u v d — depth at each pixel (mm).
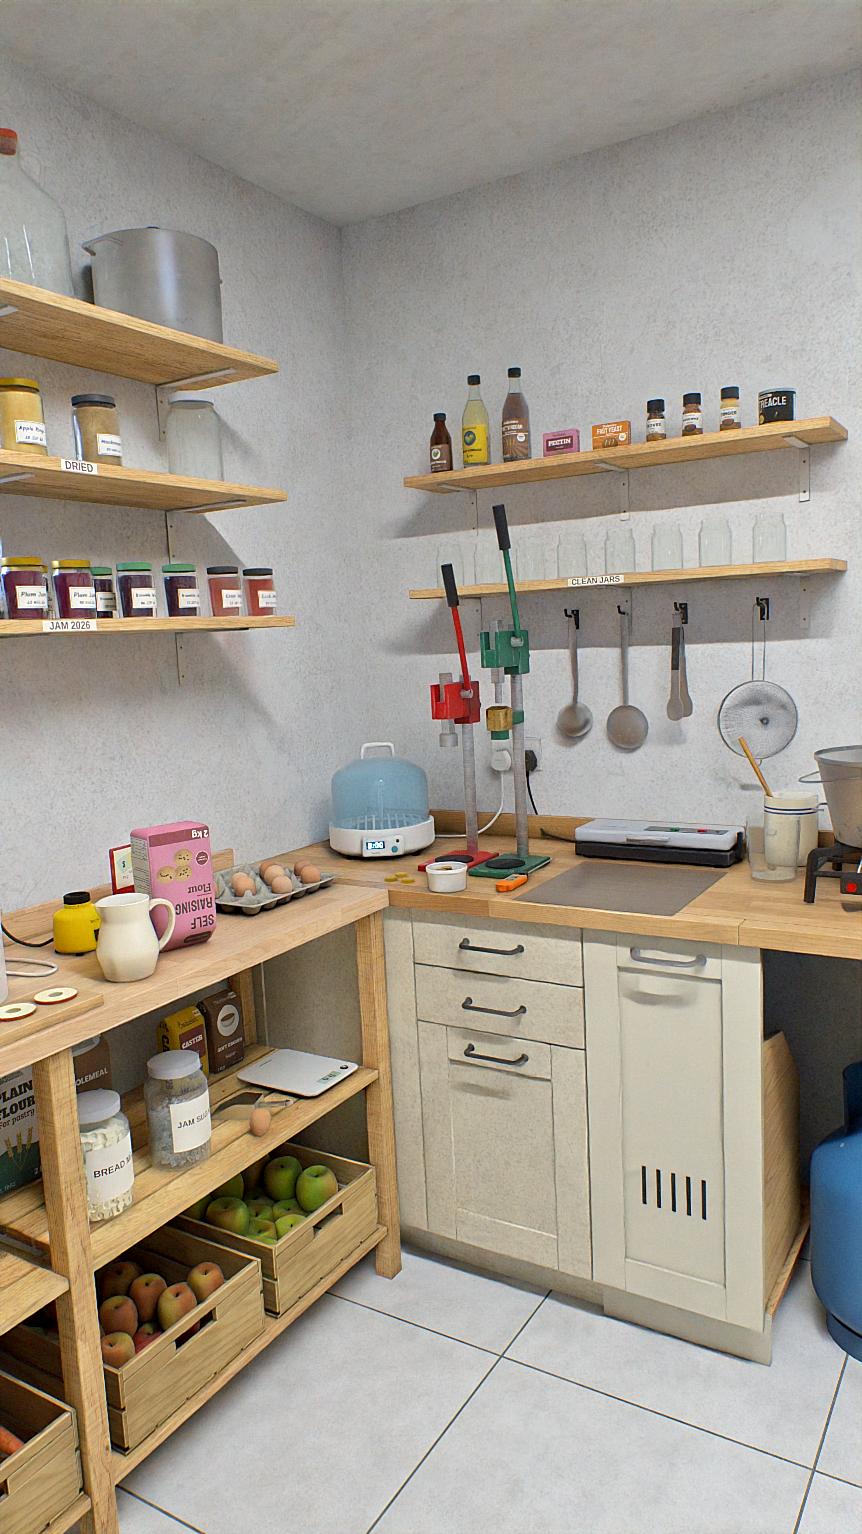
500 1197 2230
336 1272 2158
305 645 2738
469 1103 2240
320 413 2767
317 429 2758
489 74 2081
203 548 2407
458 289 2662
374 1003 2249
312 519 2750
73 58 1954
